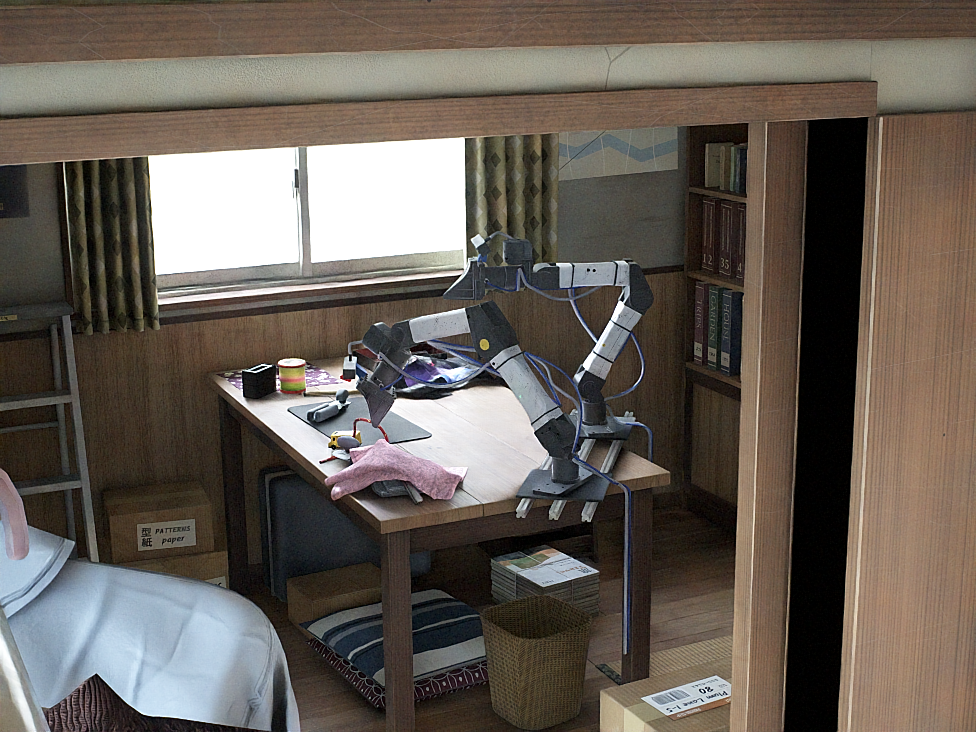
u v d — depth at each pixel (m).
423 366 4.405
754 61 1.255
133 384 4.523
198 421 4.638
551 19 1.153
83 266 4.312
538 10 1.146
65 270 4.354
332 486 3.563
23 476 4.437
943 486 1.434
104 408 4.500
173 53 1.034
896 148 1.320
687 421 5.358
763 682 1.542
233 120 1.063
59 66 1.014
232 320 4.615
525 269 3.741
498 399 4.254
